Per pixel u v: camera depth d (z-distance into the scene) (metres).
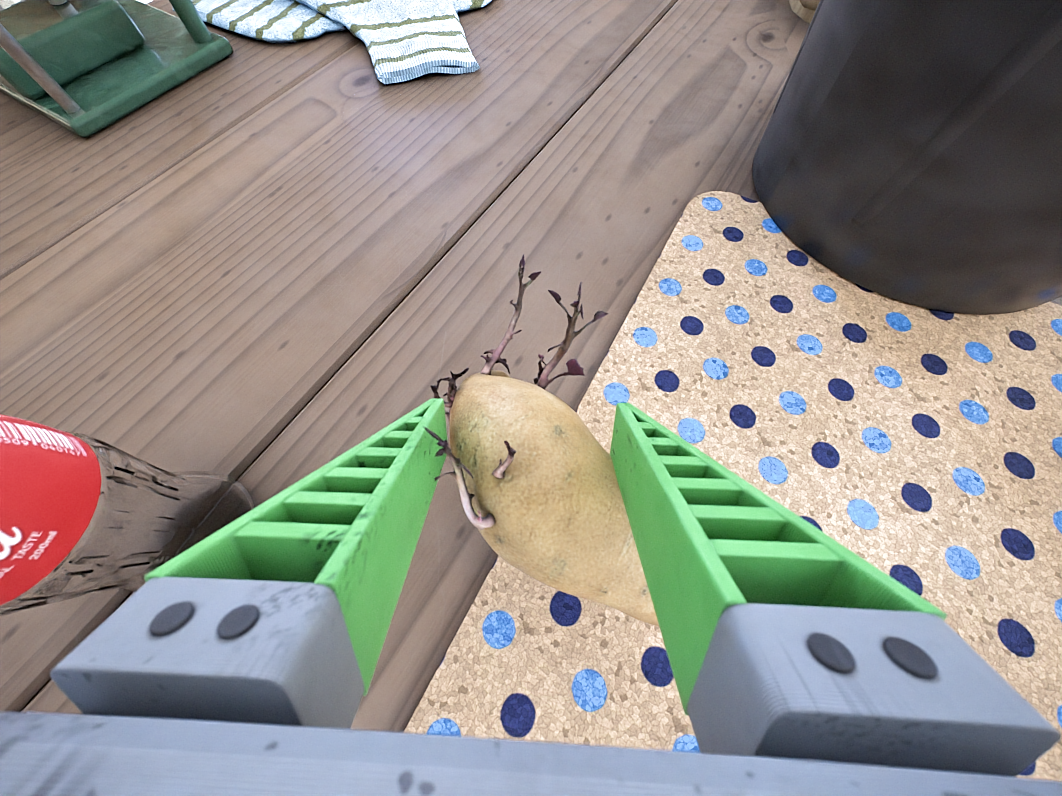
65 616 0.164
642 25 0.368
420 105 0.314
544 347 0.219
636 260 0.247
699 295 0.230
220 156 0.287
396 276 0.241
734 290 0.232
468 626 0.159
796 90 0.222
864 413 0.199
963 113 0.155
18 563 0.093
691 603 0.059
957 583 0.167
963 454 0.190
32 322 0.225
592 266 0.244
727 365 0.210
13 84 0.280
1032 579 0.168
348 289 0.236
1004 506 0.180
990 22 0.139
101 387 0.208
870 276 0.224
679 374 0.208
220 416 0.202
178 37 0.330
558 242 0.253
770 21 0.370
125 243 0.251
